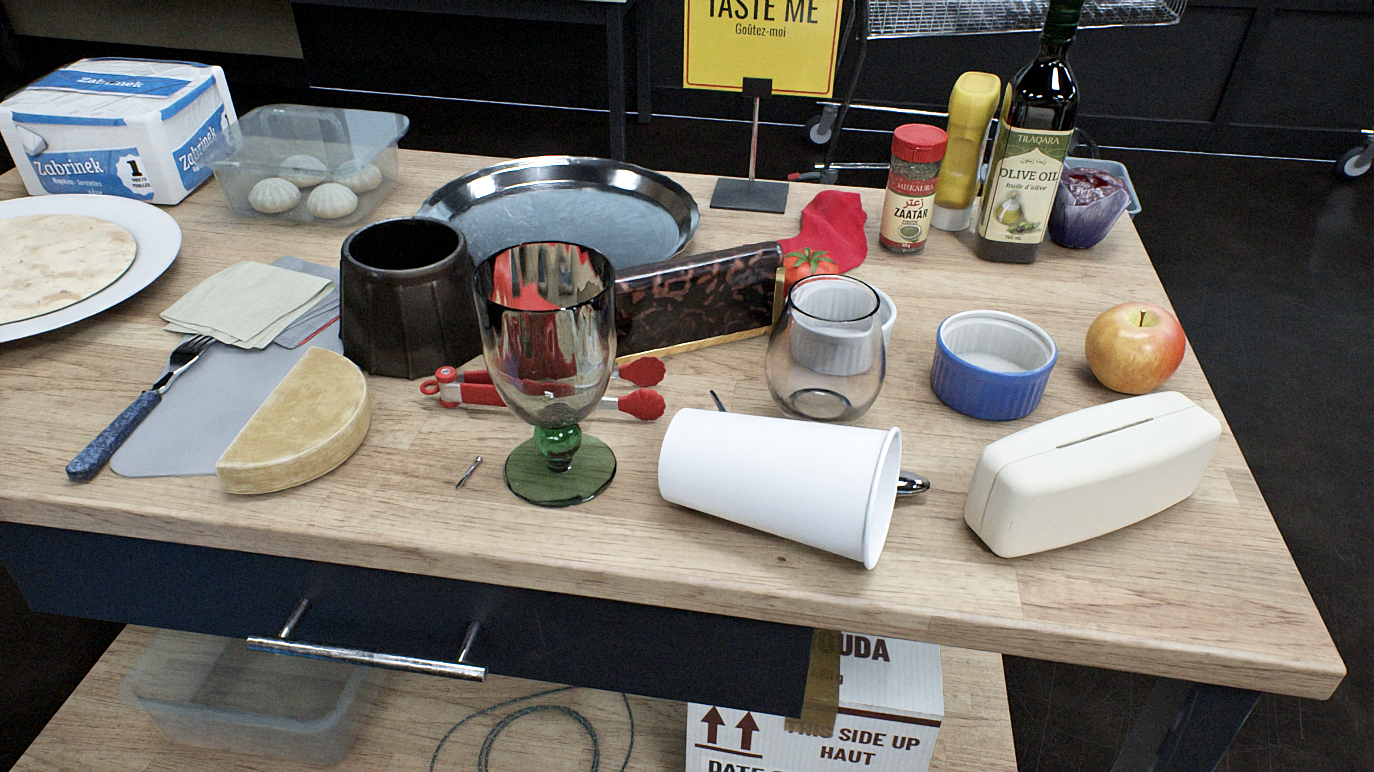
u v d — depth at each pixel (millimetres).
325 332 805
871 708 913
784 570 604
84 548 692
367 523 631
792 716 682
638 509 645
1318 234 2693
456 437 702
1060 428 614
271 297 823
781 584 594
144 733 1153
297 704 1186
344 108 3336
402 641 702
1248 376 2148
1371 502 1829
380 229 781
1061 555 618
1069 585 598
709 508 612
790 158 3067
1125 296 877
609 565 605
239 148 1093
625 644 663
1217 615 582
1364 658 1541
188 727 1159
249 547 643
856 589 592
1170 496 636
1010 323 765
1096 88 3085
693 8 921
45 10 3482
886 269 910
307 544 632
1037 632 573
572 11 2661
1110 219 911
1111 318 740
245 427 659
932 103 3193
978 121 888
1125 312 741
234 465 631
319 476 661
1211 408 745
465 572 624
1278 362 2193
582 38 3246
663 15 3158
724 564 607
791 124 3291
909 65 3131
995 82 905
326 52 3424
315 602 689
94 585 718
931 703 911
